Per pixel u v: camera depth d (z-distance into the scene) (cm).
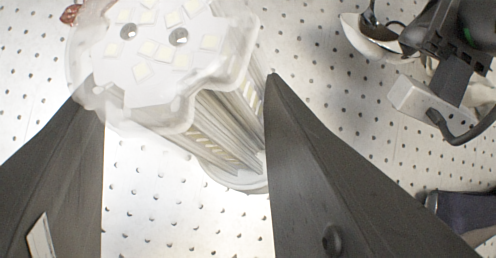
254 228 39.7
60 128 6.3
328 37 44.0
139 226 37.0
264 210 40.1
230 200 39.4
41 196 5.0
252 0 42.2
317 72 43.1
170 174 38.3
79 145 6.9
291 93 8.3
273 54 42.1
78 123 6.9
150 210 37.4
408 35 32.8
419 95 25.6
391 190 5.7
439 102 26.0
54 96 36.2
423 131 46.0
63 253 5.8
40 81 36.0
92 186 7.8
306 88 42.6
